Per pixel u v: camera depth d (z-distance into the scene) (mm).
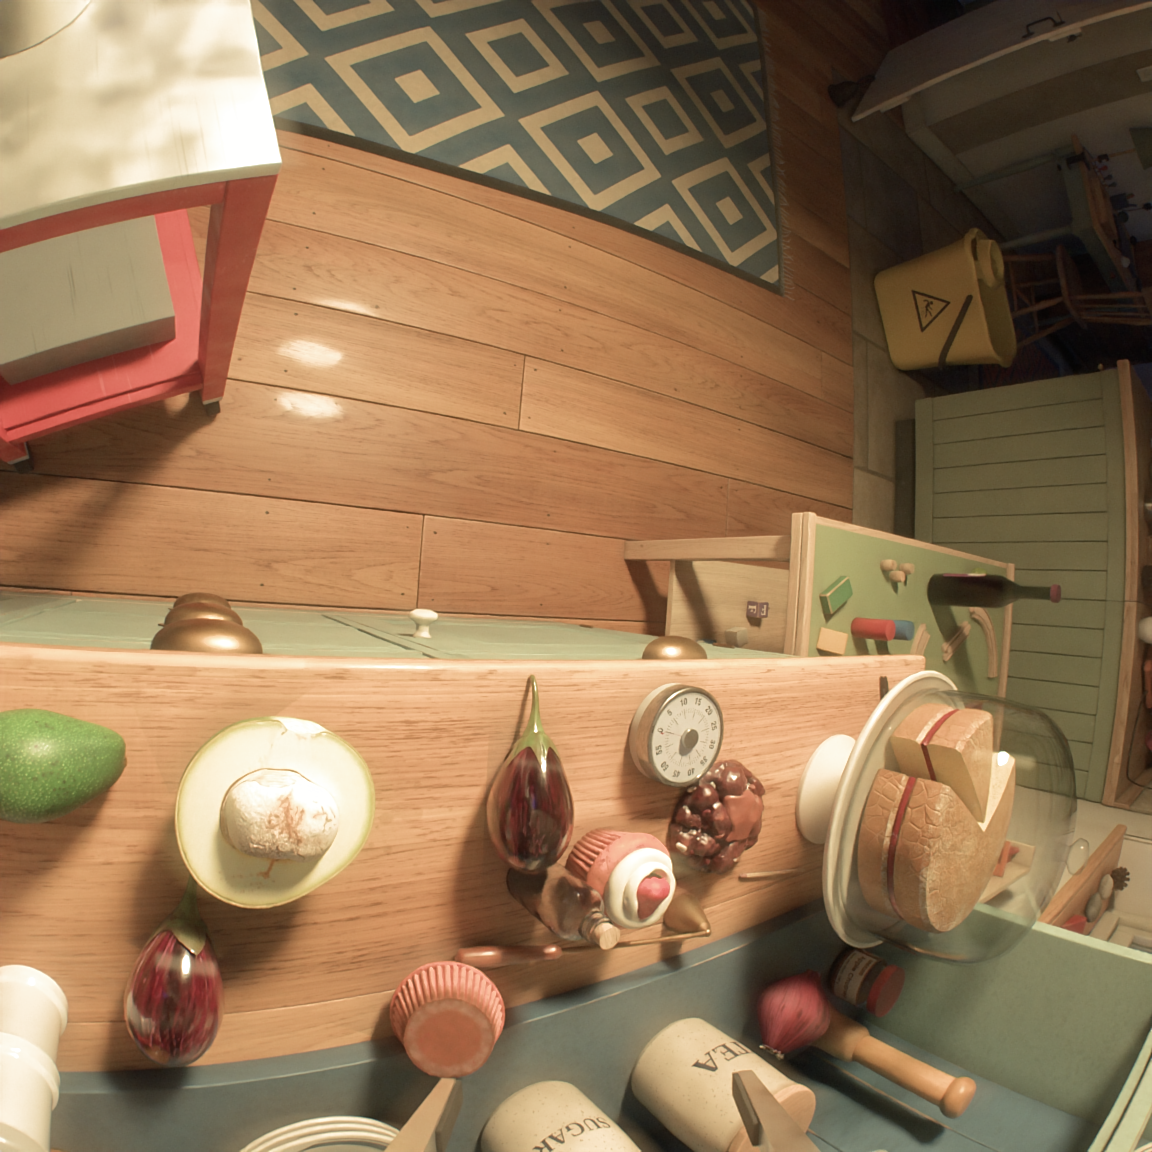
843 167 2144
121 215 360
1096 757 1533
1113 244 2261
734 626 1556
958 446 2005
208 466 1063
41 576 906
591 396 1514
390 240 1229
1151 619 1471
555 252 1448
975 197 2821
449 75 1265
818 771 601
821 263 2031
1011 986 525
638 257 1585
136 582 999
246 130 367
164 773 309
